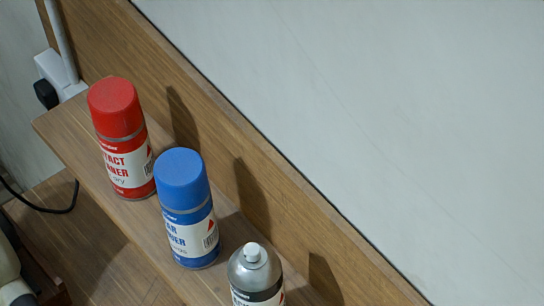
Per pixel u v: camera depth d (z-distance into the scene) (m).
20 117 2.604
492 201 1.055
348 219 1.365
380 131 1.158
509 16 0.866
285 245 1.548
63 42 1.799
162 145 1.674
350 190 1.309
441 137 1.062
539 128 0.922
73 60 1.845
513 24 0.868
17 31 2.150
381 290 1.358
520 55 0.884
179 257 1.551
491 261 1.127
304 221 1.433
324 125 1.261
